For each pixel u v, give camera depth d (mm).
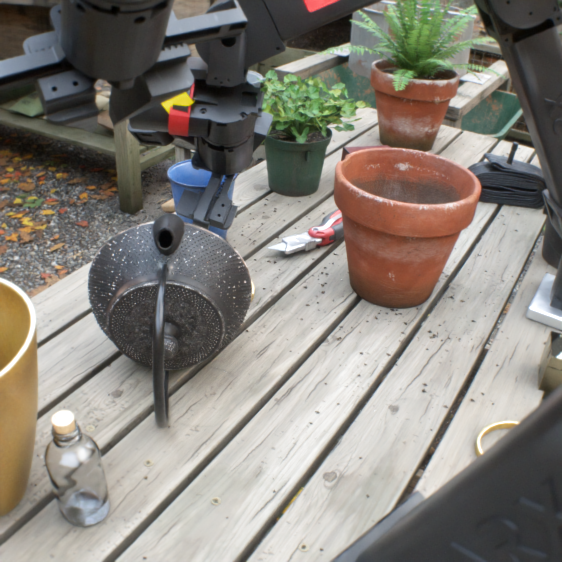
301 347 635
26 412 396
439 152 1133
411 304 695
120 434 530
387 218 612
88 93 336
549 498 158
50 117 337
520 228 876
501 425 539
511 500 170
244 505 469
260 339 644
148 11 281
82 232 2453
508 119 2253
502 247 826
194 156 664
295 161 892
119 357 611
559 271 673
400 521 252
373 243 646
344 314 700
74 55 315
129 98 388
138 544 433
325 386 587
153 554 426
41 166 2983
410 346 642
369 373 605
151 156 2603
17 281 2145
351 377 599
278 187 928
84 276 730
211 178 662
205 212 650
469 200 619
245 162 654
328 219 827
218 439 526
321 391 581
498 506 175
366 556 242
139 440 521
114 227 2487
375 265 664
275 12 515
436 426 545
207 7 2538
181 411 553
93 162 3052
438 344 646
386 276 667
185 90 369
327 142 894
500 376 604
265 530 464
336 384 590
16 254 2295
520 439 165
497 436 535
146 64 329
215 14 364
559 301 674
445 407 566
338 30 4171
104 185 2805
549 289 712
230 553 431
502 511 174
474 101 1840
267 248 800
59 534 434
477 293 729
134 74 331
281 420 548
